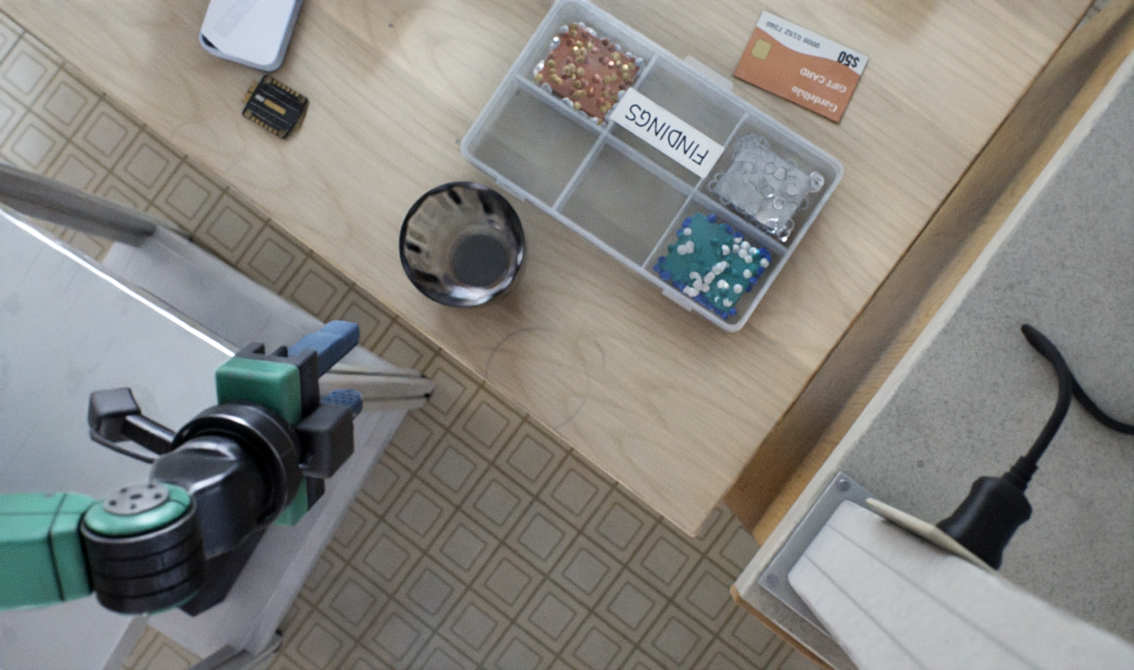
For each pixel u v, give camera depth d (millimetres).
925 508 665
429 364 1596
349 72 867
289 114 865
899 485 667
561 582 1567
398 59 865
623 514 1567
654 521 1564
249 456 479
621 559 1564
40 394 868
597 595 1563
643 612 1557
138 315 866
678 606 1555
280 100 865
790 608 667
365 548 1587
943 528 525
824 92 842
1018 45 836
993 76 836
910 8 843
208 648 1442
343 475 1444
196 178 1634
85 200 1294
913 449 667
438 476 1586
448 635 1573
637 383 839
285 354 534
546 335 846
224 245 1625
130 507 423
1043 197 671
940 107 837
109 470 861
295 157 866
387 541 1586
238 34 859
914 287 922
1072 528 659
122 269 1478
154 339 864
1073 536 659
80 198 1282
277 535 1444
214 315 1466
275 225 1622
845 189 838
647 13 855
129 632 867
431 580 1578
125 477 859
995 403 666
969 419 666
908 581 465
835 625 516
